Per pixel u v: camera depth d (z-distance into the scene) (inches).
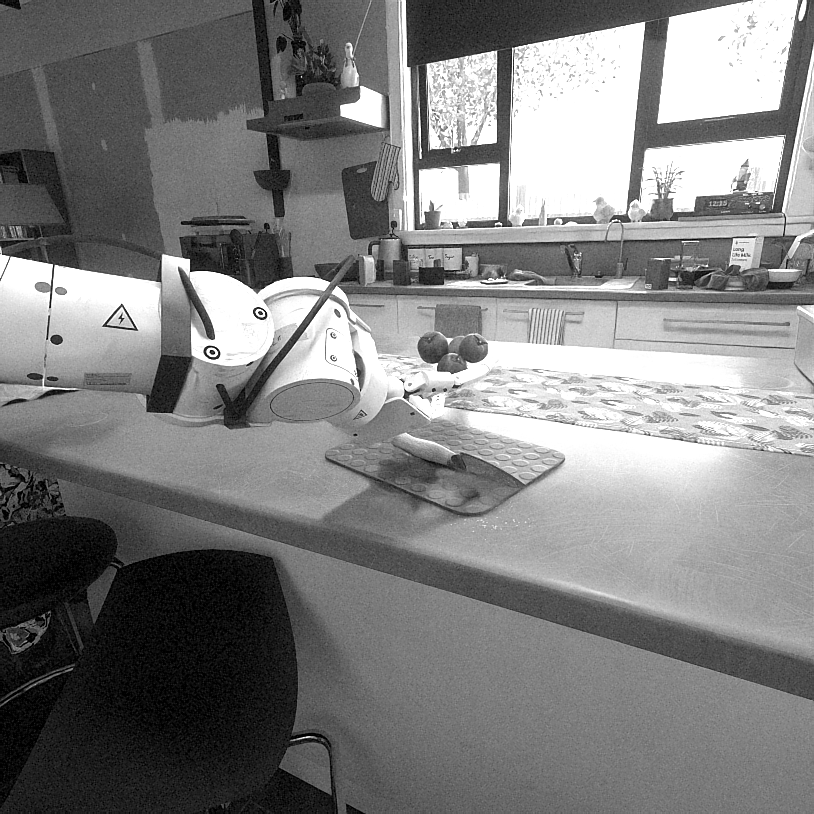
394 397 19.60
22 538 41.35
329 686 42.65
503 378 41.09
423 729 39.08
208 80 136.04
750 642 15.05
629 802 32.57
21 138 175.09
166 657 32.44
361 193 125.15
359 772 44.07
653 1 90.14
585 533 20.21
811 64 85.31
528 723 34.40
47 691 59.01
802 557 18.43
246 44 128.23
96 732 27.54
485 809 38.50
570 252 107.97
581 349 49.88
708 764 29.43
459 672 35.85
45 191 146.75
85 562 38.68
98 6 145.15
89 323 12.44
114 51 147.14
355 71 107.63
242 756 25.65
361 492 23.94
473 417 32.94
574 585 17.34
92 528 42.76
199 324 13.81
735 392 35.93
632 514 21.42
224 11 128.38
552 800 35.35
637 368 42.75
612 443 28.37
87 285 12.71
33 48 160.76
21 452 30.80
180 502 25.28
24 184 142.11
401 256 121.50
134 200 160.14
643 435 29.30
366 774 43.72
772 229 91.32
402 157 115.91
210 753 25.86
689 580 17.41
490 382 40.15
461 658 35.41
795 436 28.44
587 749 32.86
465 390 38.39
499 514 21.73
